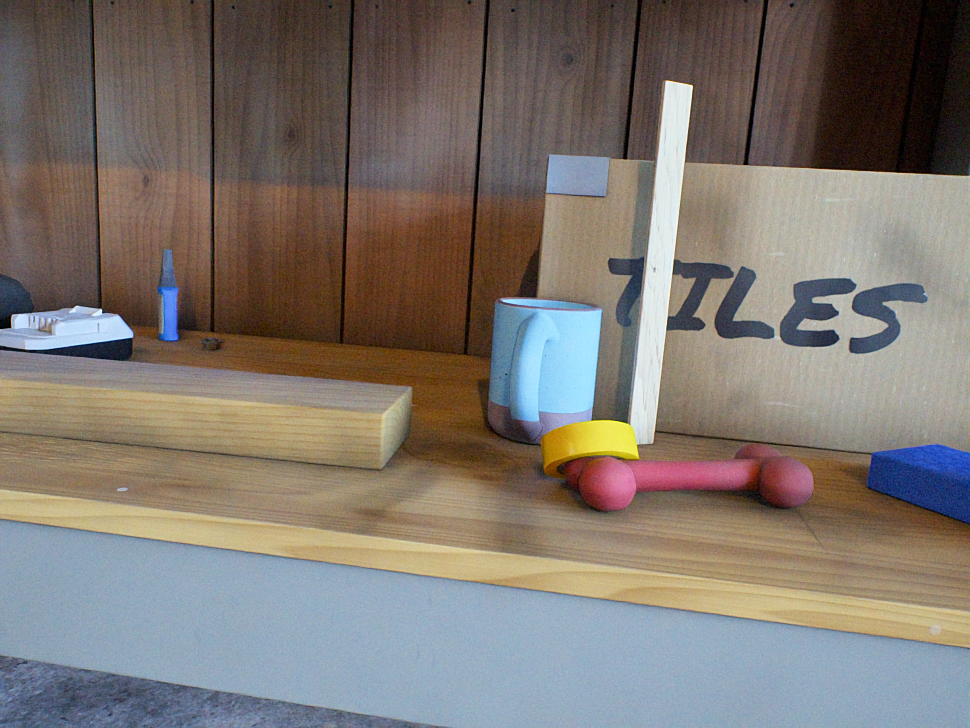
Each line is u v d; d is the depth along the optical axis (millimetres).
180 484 422
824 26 814
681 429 602
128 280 994
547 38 860
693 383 595
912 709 347
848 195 552
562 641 368
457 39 876
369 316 951
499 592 369
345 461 469
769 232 566
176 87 939
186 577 395
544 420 534
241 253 963
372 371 782
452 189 907
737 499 458
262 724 571
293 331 970
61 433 489
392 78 895
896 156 825
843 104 824
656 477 431
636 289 589
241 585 391
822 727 355
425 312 939
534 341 494
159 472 439
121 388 483
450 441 543
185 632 401
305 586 385
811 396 581
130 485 416
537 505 426
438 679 382
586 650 367
